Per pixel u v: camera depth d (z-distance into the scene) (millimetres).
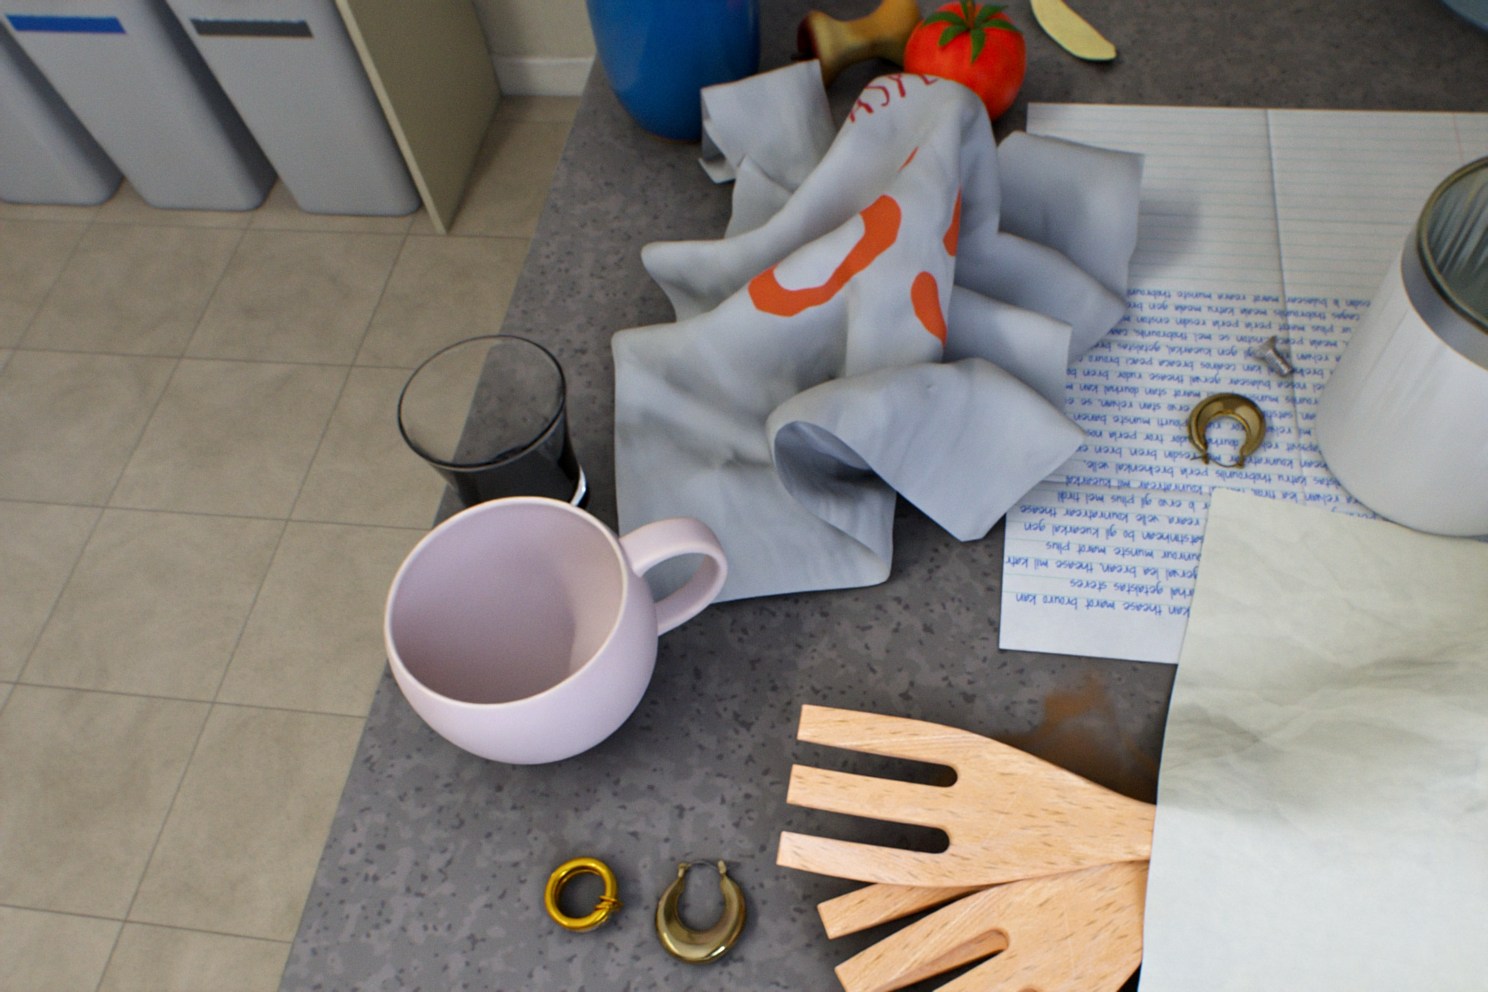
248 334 1756
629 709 336
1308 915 297
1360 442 361
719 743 359
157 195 1879
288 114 1682
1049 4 515
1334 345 416
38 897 1337
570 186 489
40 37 1613
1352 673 347
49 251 1883
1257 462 394
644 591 327
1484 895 285
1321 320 422
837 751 355
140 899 1327
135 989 1276
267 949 1287
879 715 327
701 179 485
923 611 376
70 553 1578
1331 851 294
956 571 383
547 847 347
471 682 364
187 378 1721
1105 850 307
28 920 1325
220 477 1622
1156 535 383
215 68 1623
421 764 363
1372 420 352
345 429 1647
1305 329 421
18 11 1577
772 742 358
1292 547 376
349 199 1831
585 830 349
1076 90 495
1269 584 370
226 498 1603
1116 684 359
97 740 1432
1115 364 419
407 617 339
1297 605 366
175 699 1452
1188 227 450
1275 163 463
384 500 1579
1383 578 368
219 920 1307
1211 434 401
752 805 349
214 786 1389
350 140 1714
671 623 361
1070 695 358
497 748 318
